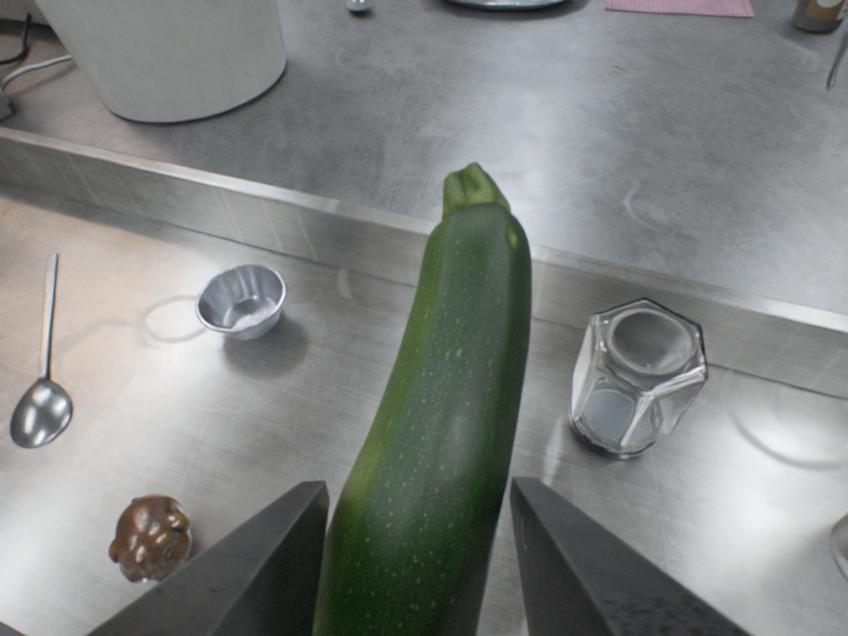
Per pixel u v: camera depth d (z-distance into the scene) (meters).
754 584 0.303
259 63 0.630
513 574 0.312
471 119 0.604
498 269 0.144
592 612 0.076
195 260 0.485
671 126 0.578
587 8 0.765
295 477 0.355
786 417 0.365
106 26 0.530
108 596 0.315
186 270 0.478
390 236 0.414
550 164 0.547
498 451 0.139
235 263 0.480
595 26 0.730
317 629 0.130
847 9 0.668
